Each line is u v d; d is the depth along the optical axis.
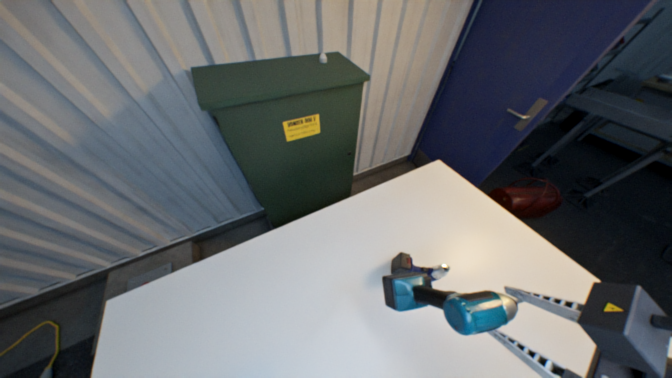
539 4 1.066
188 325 0.657
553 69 1.076
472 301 0.277
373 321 0.684
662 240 1.886
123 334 0.635
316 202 1.524
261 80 0.808
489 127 1.483
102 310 1.225
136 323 0.655
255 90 0.754
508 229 0.959
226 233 1.760
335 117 1.021
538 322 0.701
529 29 1.130
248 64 0.894
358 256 0.839
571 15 0.969
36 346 1.204
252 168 0.992
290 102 0.843
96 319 1.305
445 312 0.290
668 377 0.174
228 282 0.751
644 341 0.163
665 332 0.172
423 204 1.044
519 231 0.954
